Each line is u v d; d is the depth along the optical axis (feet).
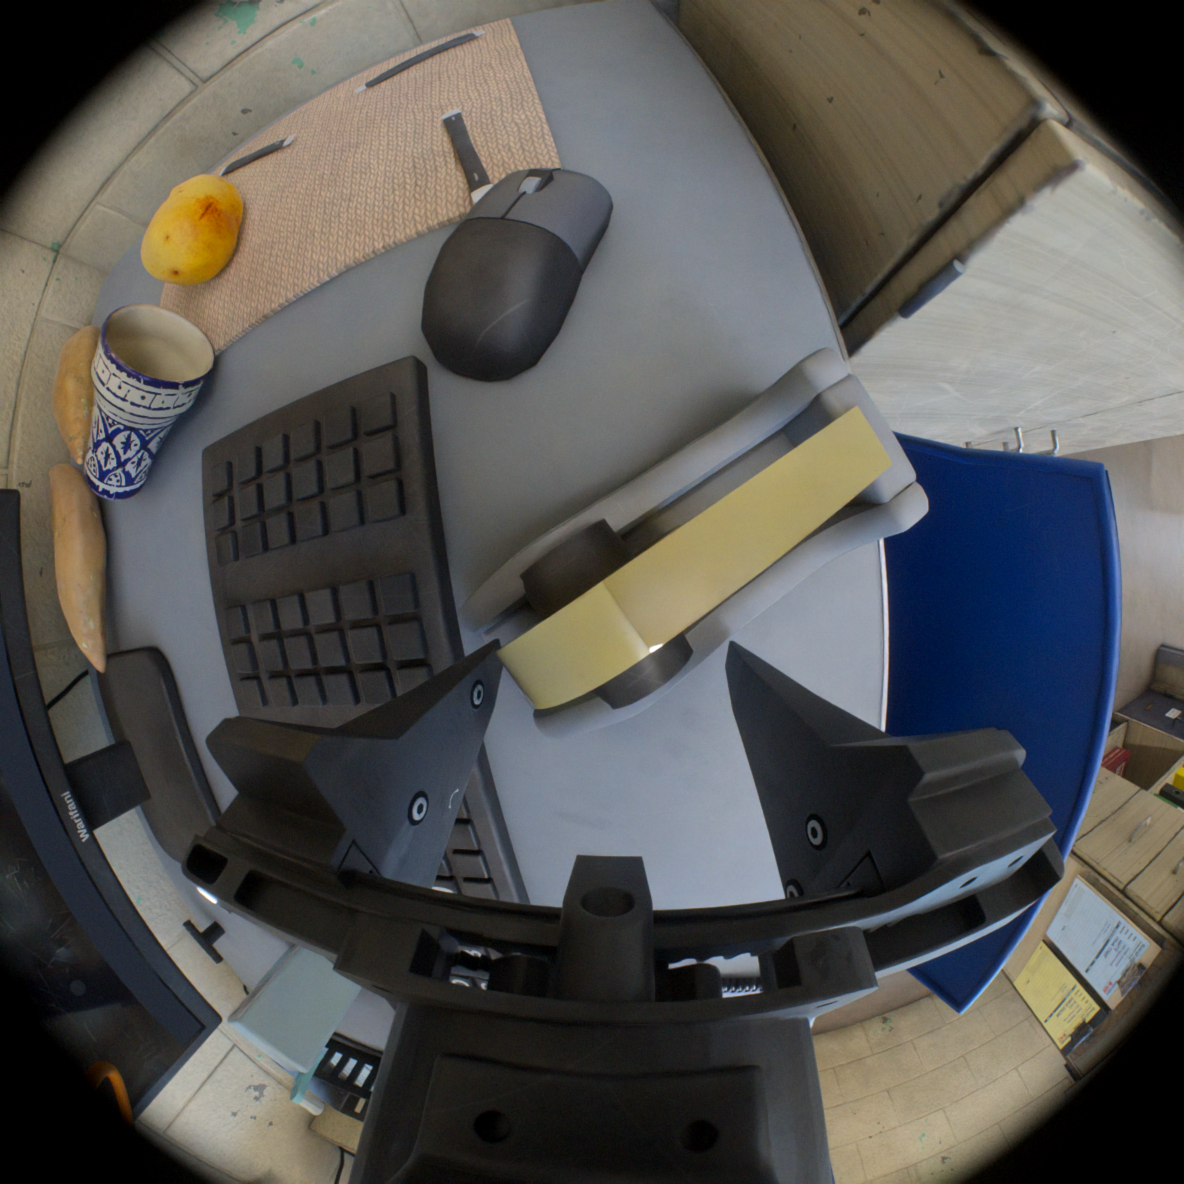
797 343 0.457
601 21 0.374
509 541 0.530
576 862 0.165
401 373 0.481
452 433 0.523
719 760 0.529
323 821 0.179
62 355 0.462
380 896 0.167
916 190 0.261
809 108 0.334
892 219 0.332
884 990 3.109
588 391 0.498
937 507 0.571
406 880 0.231
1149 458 1.931
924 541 0.635
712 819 0.540
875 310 0.473
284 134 0.473
